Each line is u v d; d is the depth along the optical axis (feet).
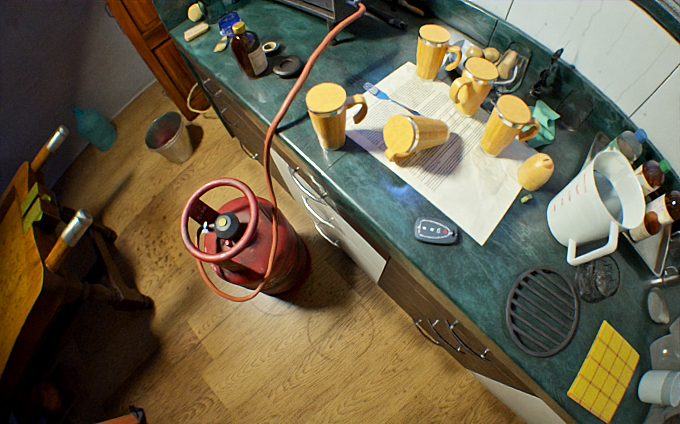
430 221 1.698
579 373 1.329
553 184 1.831
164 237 4.545
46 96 3.720
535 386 1.454
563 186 1.824
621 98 1.615
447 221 1.752
